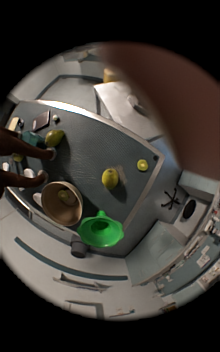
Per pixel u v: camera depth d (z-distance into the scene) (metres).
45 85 0.452
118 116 0.405
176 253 0.678
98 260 1.169
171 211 1.549
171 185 1.422
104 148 0.314
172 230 1.149
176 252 0.688
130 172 0.349
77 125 0.276
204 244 0.623
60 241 1.125
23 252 0.350
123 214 0.378
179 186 1.472
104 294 0.440
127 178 0.351
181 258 0.687
